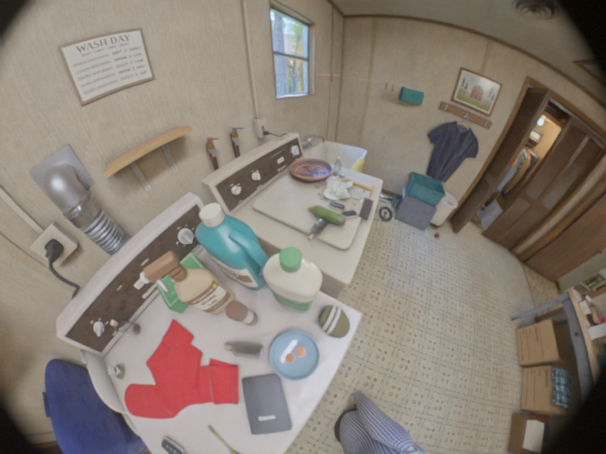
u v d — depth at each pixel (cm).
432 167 150.5
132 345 26.6
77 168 22.0
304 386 24.9
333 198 66.6
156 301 37.9
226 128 67.7
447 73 79.5
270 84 75.7
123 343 26.1
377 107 149.8
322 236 52.9
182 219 45.0
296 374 26.3
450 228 163.5
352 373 79.1
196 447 12.0
